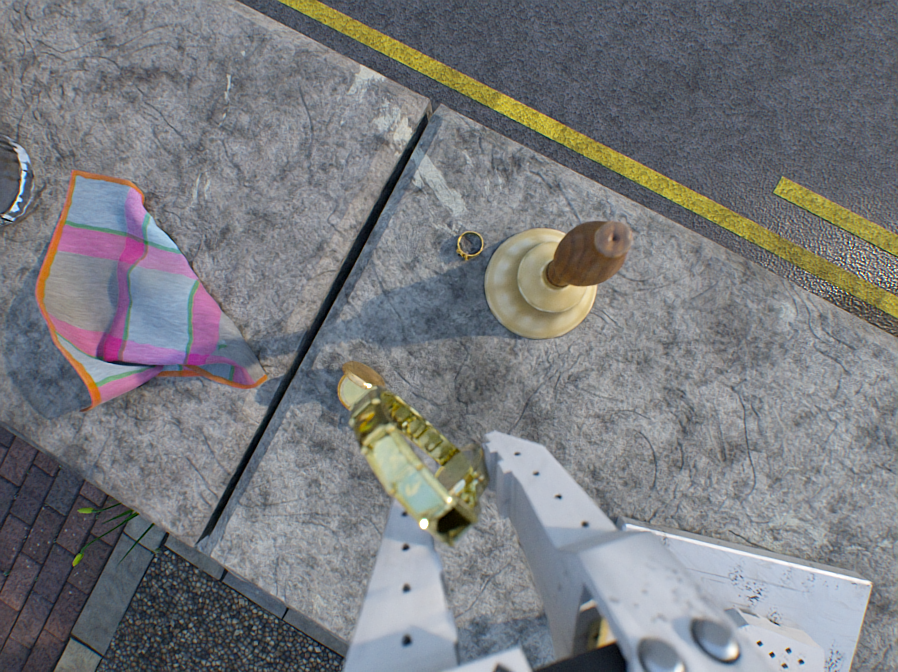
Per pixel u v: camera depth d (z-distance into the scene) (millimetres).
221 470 313
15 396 323
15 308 321
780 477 277
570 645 81
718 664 56
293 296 303
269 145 302
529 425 290
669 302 281
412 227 295
